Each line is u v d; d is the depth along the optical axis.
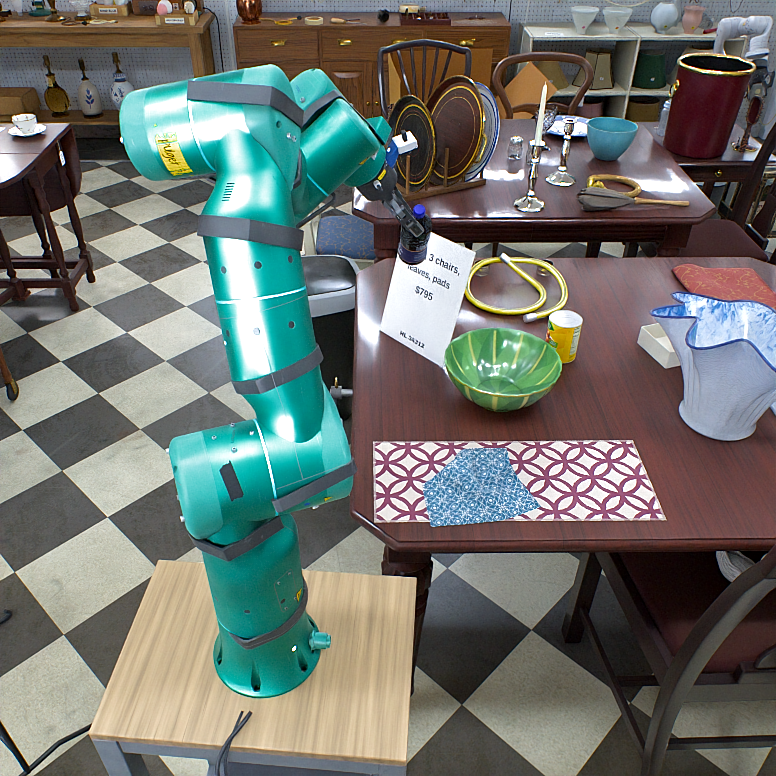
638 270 2.085
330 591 1.179
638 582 1.601
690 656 1.332
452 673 1.928
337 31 4.364
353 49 4.427
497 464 1.417
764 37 3.115
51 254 3.439
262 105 0.753
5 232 3.959
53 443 2.629
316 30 4.356
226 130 0.767
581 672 1.932
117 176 4.580
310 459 0.835
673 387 1.657
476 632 2.025
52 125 3.104
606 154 2.714
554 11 4.681
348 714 1.017
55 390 2.871
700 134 3.091
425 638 2.010
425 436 1.522
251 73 0.764
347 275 2.406
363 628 1.125
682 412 1.567
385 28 4.357
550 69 4.624
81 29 4.306
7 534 2.295
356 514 1.361
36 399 2.827
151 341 3.142
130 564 2.205
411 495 1.388
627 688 1.897
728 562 1.568
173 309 3.347
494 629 2.033
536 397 1.497
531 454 1.479
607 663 1.771
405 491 1.397
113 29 4.309
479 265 2.018
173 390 2.874
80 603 2.095
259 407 0.836
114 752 1.023
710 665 1.438
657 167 2.702
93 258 3.730
